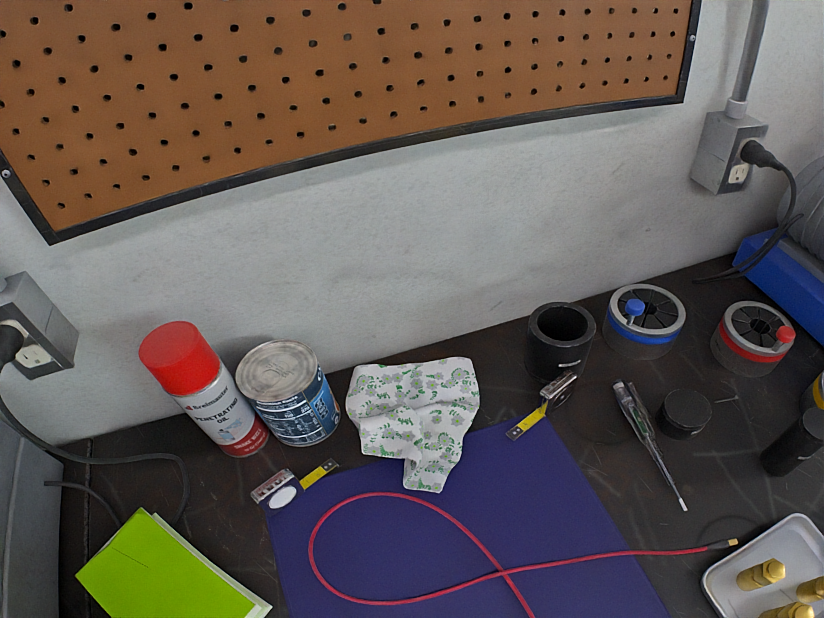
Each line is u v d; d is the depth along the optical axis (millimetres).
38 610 361
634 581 399
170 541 429
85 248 394
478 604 403
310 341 582
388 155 431
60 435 563
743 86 449
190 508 499
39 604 368
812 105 536
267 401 469
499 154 466
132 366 518
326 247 487
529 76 383
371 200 462
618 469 492
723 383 553
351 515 482
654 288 607
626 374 581
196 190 367
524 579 416
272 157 372
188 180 361
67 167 315
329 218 462
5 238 355
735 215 667
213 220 422
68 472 537
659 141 512
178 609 376
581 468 498
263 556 455
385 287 555
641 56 394
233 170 369
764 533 394
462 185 482
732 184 530
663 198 587
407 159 440
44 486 472
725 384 551
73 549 459
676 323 560
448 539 455
